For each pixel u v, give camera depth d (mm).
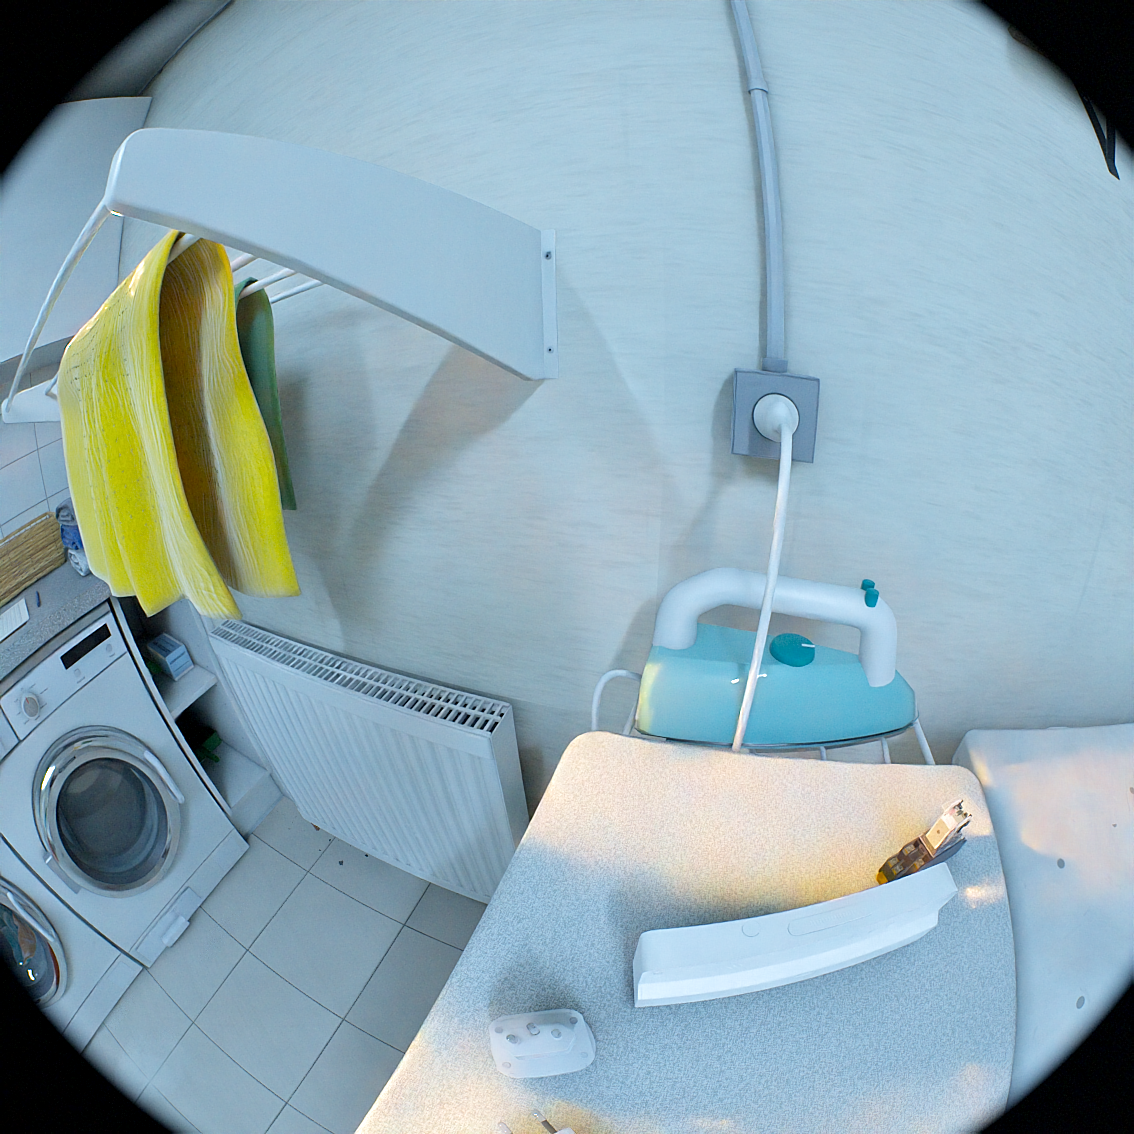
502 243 339
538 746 712
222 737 1181
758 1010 166
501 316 363
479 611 631
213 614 271
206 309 217
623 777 345
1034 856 205
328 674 690
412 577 644
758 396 372
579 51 286
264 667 721
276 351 559
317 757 800
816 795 308
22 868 259
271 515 260
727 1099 114
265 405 441
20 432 574
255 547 270
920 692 481
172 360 245
